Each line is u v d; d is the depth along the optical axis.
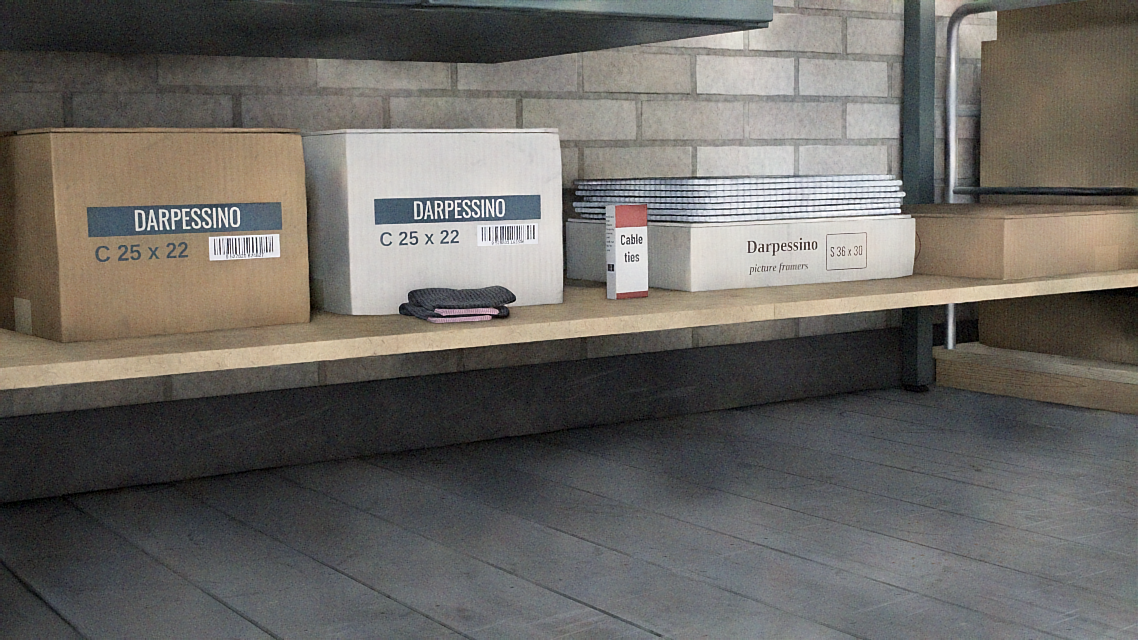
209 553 1.631
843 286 1.875
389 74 2.150
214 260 1.466
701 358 2.500
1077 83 2.556
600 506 1.827
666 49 2.419
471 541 1.665
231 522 1.774
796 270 1.913
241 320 1.488
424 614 1.398
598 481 1.972
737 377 2.547
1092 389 2.478
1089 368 2.480
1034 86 2.632
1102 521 1.711
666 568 1.545
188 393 2.021
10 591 1.495
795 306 1.680
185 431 2.017
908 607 1.393
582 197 2.351
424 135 1.608
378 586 1.491
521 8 1.415
